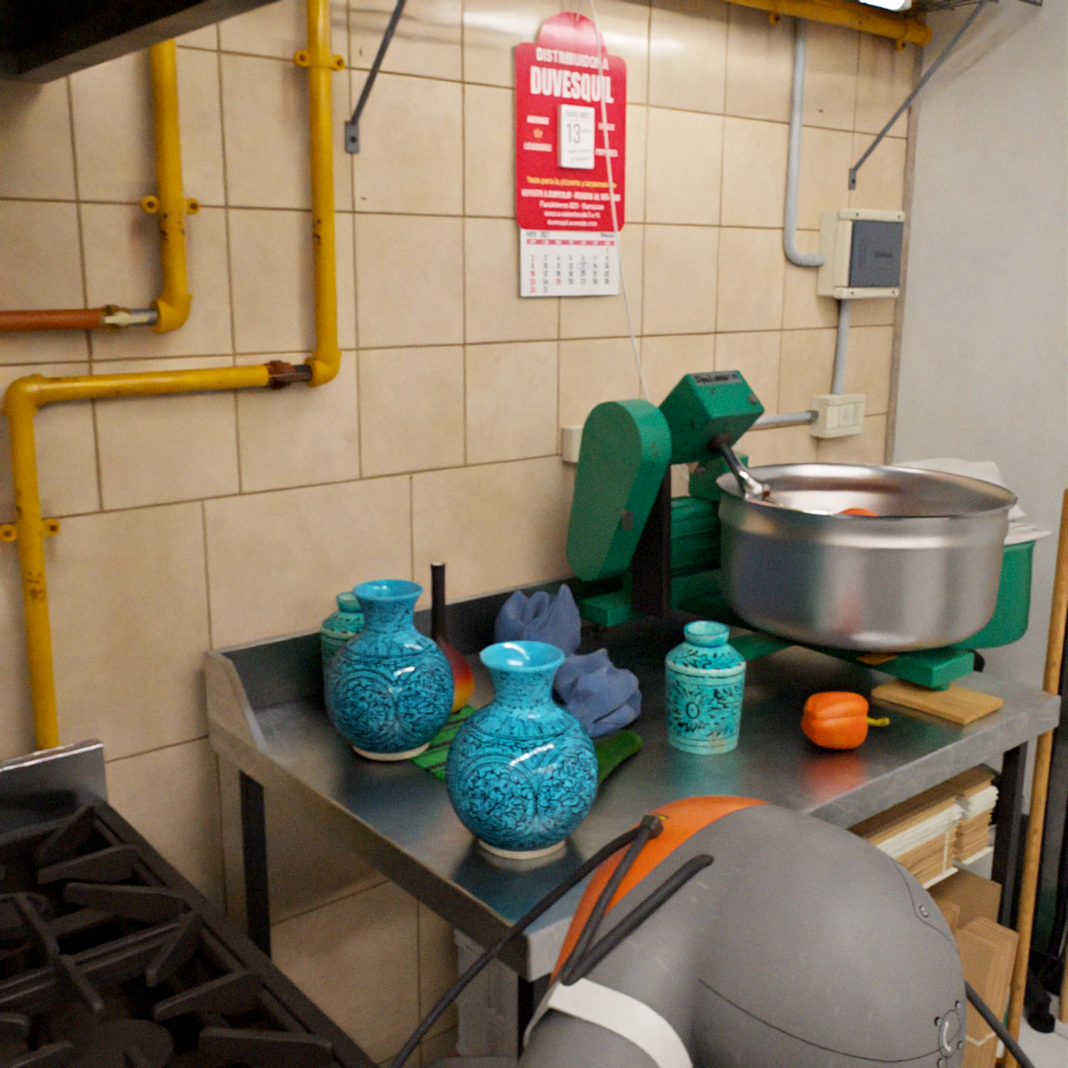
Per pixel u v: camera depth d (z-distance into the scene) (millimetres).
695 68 2086
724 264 2222
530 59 1845
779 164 2272
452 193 1806
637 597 1933
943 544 1597
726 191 2191
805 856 688
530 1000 1172
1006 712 1678
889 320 2592
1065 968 2404
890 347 2612
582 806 1237
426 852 1267
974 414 2487
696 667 1501
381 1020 2006
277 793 1503
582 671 1633
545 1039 655
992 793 1773
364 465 1790
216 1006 1014
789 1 2129
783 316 2359
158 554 1605
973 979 1760
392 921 1983
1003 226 2382
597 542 1874
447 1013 2102
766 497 1835
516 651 1291
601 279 2017
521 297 1927
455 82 1777
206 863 1736
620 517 1824
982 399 2468
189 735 1682
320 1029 993
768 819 728
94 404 1516
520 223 1886
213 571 1661
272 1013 1013
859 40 2363
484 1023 1969
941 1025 651
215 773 1719
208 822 1726
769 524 1667
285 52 1595
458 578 1945
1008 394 2422
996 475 2301
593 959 671
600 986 666
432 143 1768
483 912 1163
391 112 1715
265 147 1601
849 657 1794
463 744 1243
